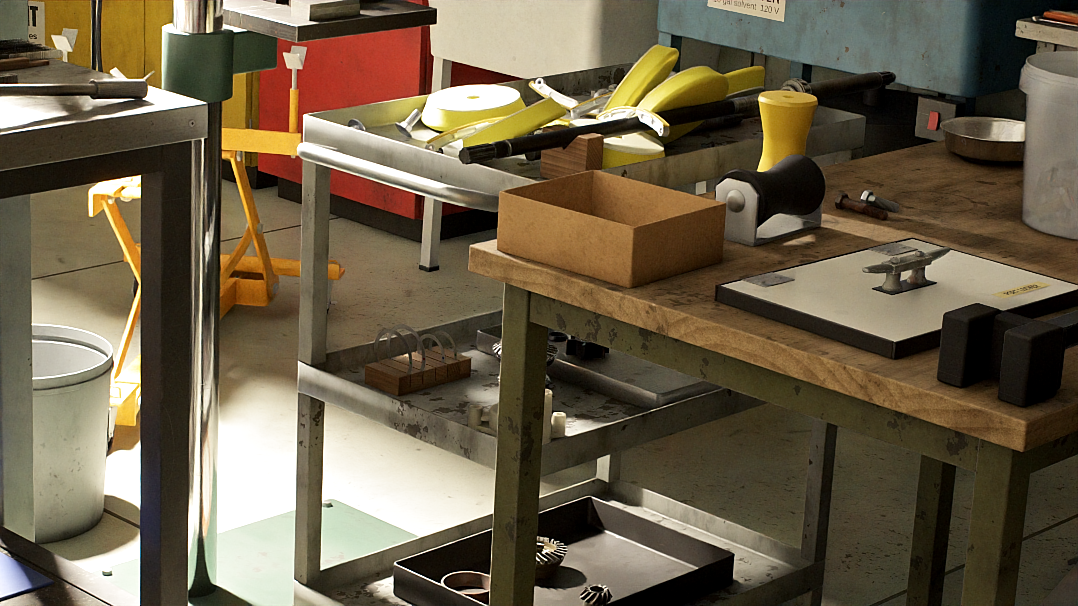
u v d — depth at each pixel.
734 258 2.775
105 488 4.268
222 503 4.228
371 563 3.536
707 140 3.352
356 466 4.434
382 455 4.496
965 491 4.469
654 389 3.384
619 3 5.176
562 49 5.218
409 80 5.764
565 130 3.053
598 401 3.332
